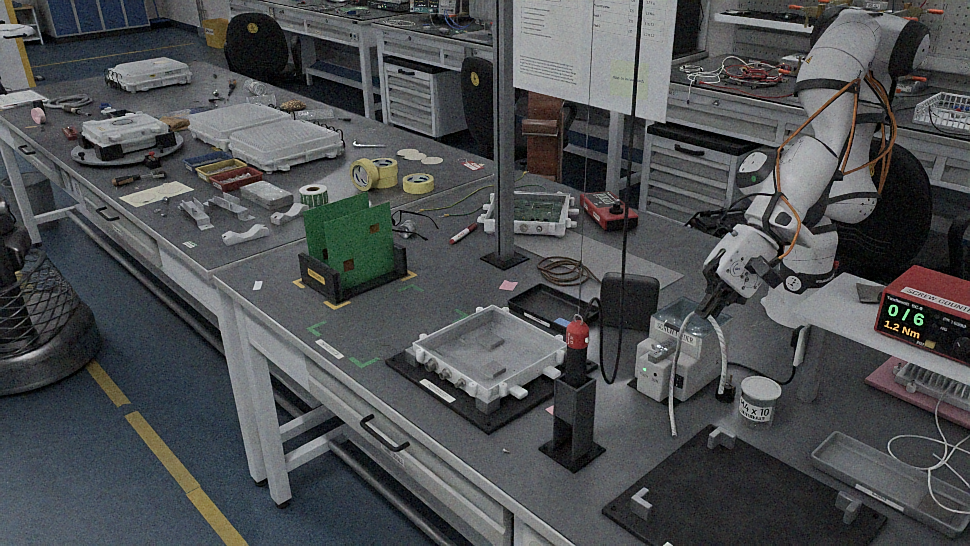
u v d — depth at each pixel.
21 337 2.915
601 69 1.653
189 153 3.023
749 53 4.464
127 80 3.873
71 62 8.658
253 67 5.958
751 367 1.661
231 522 2.415
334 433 2.534
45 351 3.005
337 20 6.085
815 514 1.263
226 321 2.242
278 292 1.993
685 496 1.303
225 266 2.145
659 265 2.094
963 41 3.647
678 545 1.208
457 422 1.507
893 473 1.357
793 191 1.290
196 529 2.391
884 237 2.775
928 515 1.240
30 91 3.947
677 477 1.345
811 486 1.320
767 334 1.779
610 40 1.611
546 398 1.565
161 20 10.550
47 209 4.430
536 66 1.792
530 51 1.790
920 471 1.331
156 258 2.521
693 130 4.030
